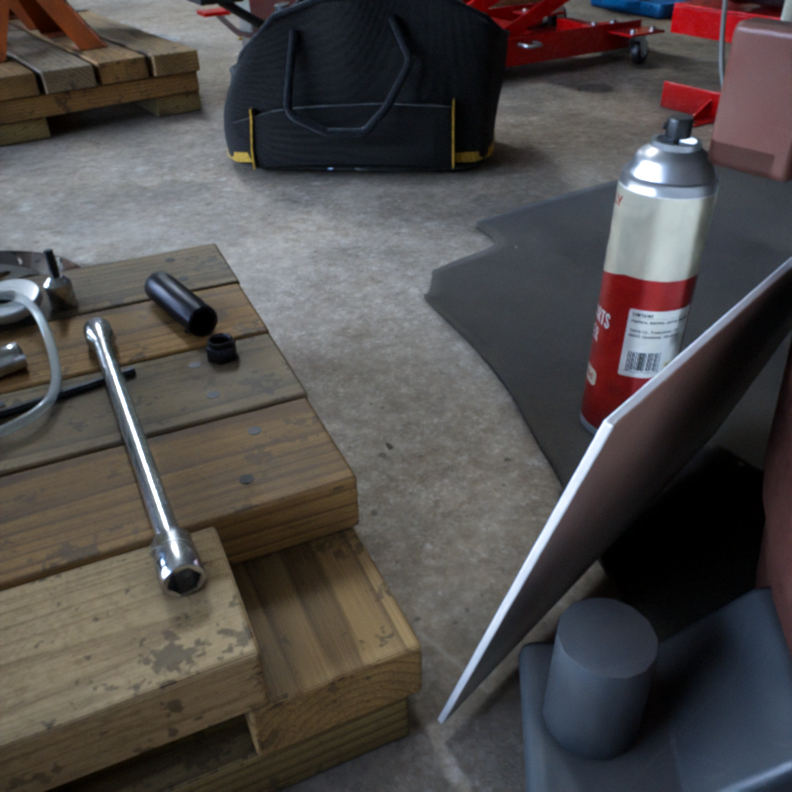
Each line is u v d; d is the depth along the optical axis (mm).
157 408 492
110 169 1245
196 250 694
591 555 465
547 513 570
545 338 764
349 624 396
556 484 596
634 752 320
